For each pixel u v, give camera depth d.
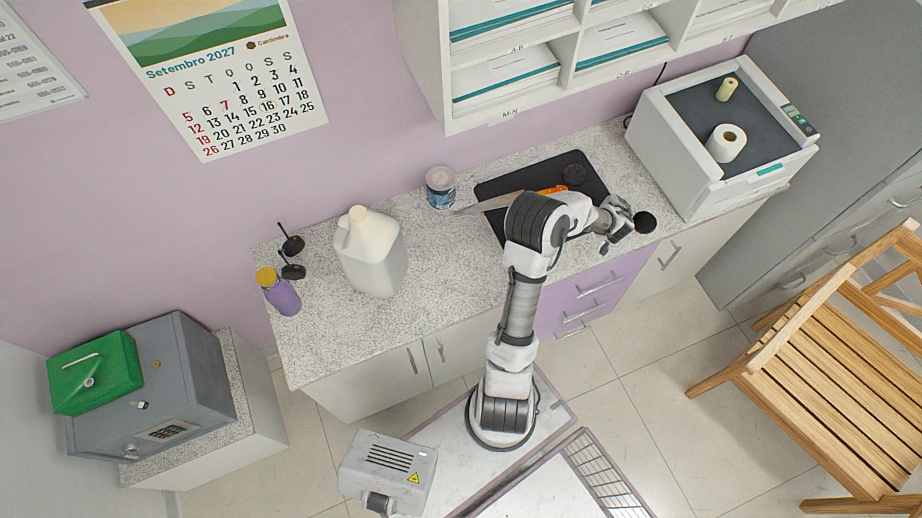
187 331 1.612
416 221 1.588
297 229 1.577
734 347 2.275
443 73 0.889
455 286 1.493
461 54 0.897
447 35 0.823
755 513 1.991
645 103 1.535
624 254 1.548
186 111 1.068
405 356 1.604
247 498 2.029
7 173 1.031
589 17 0.934
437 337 1.553
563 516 1.529
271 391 2.146
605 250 1.348
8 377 1.430
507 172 1.664
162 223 1.323
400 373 1.741
